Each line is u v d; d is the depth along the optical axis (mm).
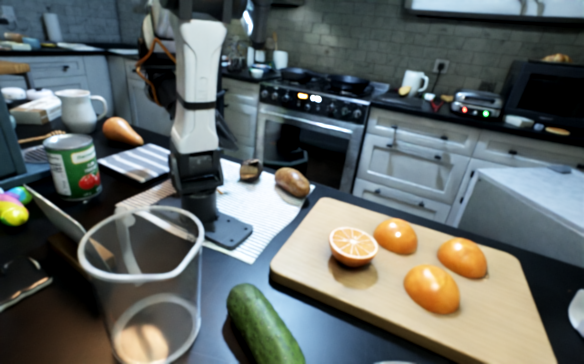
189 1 353
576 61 1752
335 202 625
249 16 1764
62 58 2397
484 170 1105
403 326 372
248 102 2164
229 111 2279
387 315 382
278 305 407
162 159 742
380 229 516
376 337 377
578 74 1453
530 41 1810
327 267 451
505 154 1555
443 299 389
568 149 1428
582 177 1135
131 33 3273
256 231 546
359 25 2206
